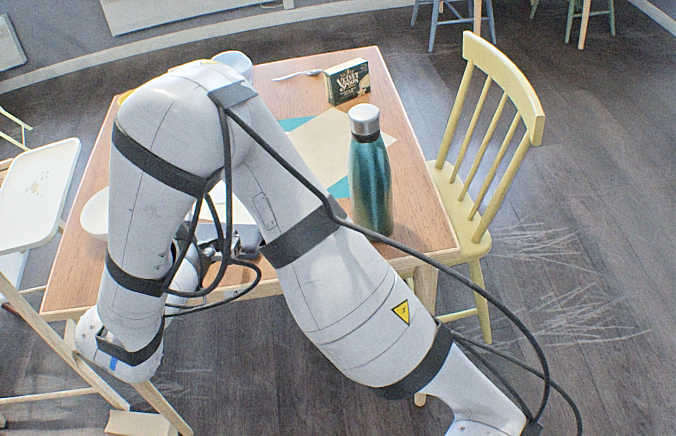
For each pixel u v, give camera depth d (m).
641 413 1.273
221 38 3.356
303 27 3.313
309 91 1.288
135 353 0.499
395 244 0.367
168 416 1.278
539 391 1.390
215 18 3.308
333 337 0.387
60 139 2.707
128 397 1.519
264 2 3.278
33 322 1.180
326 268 0.384
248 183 0.414
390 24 3.205
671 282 1.576
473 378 0.437
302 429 1.402
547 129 2.256
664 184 1.919
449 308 1.643
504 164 2.113
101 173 1.149
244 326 1.682
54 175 1.190
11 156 2.670
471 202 1.342
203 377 1.555
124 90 3.009
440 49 2.892
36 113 3.004
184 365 1.593
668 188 1.899
